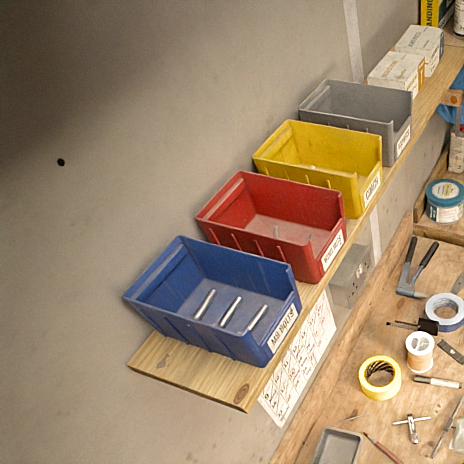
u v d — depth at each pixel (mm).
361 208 588
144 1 375
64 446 433
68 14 322
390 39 882
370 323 1240
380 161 602
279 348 483
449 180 1441
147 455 556
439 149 1527
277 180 535
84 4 330
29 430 392
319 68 671
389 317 1249
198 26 438
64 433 429
